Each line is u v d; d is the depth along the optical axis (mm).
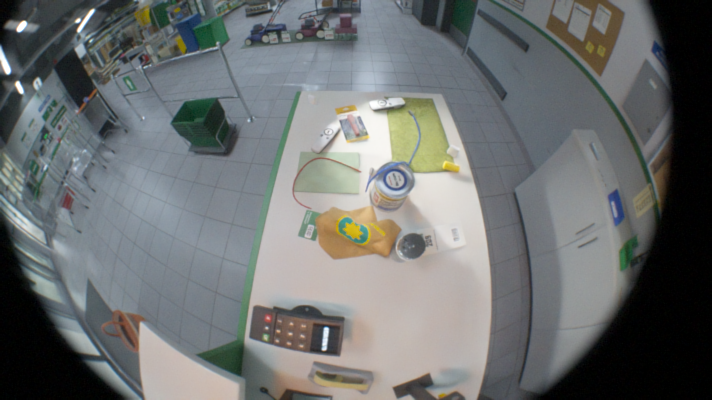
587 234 317
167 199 1464
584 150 489
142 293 753
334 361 243
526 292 627
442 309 307
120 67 5649
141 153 1889
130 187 1525
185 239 1214
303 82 2522
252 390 146
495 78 1980
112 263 834
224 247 1205
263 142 1894
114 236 1061
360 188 582
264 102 2313
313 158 663
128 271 853
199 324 726
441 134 686
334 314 342
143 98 2898
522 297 615
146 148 1947
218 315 818
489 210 1212
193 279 986
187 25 3270
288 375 206
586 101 621
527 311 499
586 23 438
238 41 3921
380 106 773
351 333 301
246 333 290
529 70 1341
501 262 897
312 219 526
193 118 1790
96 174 1621
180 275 986
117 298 577
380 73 2549
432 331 268
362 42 3243
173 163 1766
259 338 220
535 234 806
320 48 3173
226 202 1471
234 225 1334
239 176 1644
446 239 440
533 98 1325
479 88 2257
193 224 1315
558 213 635
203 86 2767
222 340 673
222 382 85
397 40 3269
